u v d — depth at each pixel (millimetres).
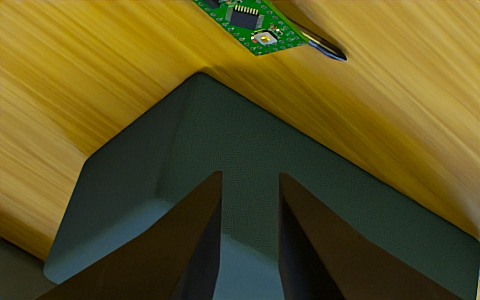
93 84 327
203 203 188
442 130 304
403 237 324
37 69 328
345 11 272
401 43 277
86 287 149
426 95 292
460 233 340
